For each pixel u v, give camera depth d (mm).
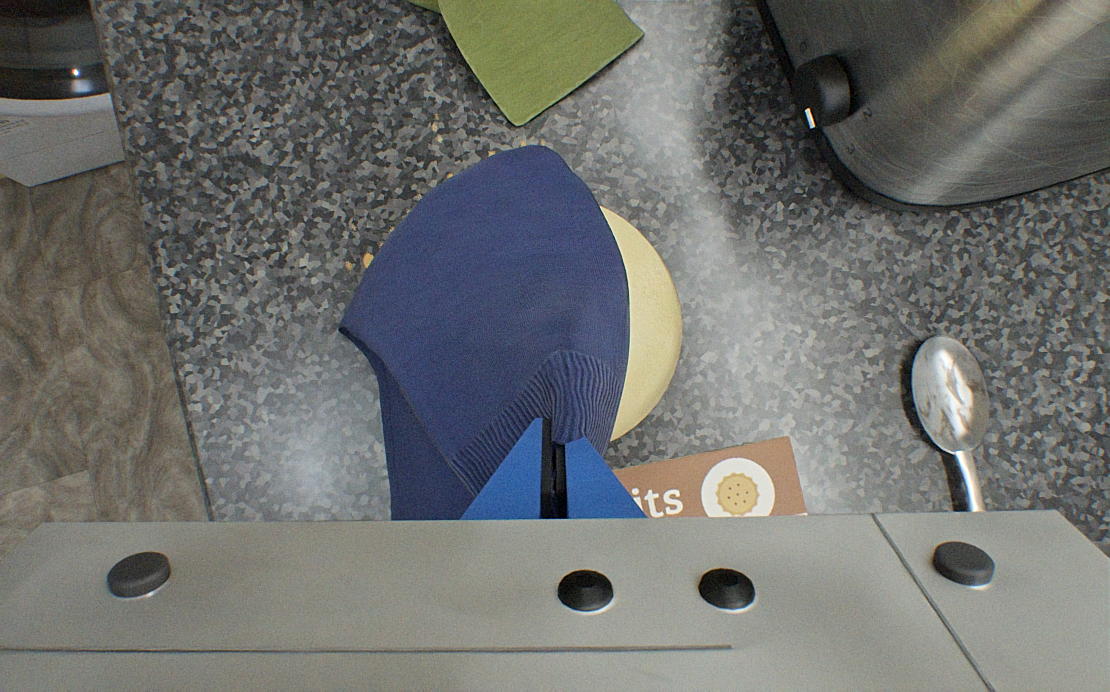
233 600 76
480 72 285
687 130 293
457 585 78
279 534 87
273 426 275
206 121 291
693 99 294
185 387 277
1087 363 282
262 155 289
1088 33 167
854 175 273
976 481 266
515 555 83
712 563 82
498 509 132
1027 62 182
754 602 76
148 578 77
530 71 289
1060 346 283
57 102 946
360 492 273
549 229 228
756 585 78
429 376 215
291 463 274
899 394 280
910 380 281
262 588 78
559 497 146
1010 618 73
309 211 286
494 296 214
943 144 228
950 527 88
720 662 68
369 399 277
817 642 70
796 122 294
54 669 67
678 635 72
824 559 82
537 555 83
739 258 286
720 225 288
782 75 296
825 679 66
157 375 1184
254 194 287
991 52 188
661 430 277
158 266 283
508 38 283
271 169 288
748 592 76
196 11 297
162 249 284
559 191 237
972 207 282
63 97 945
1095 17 162
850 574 80
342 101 292
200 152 289
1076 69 178
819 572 80
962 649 69
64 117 1048
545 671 67
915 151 238
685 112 293
